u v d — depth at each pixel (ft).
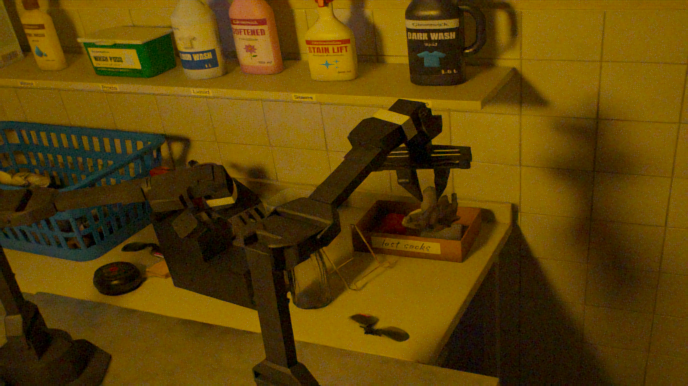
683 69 5.047
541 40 5.280
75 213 5.761
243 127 6.684
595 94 5.362
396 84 5.288
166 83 5.765
